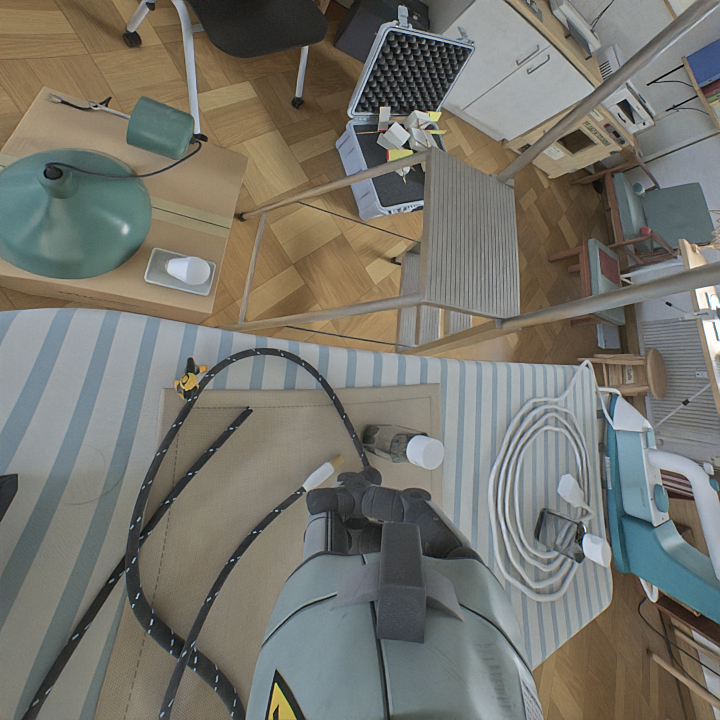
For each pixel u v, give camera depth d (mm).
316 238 1341
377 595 96
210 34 812
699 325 1701
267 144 1327
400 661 81
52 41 975
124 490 206
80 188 525
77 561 187
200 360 257
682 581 431
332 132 1521
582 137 2386
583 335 2264
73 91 972
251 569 230
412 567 95
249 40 886
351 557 118
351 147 1402
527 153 670
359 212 1487
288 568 243
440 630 90
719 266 300
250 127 1304
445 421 371
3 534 177
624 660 1656
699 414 2055
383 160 1436
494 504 376
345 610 94
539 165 2415
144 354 236
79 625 180
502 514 379
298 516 259
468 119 2105
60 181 473
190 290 676
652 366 1792
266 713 83
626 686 1612
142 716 187
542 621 368
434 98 1557
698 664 1884
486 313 626
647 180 2897
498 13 1376
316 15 1043
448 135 1980
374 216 1461
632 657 1697
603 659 1574
